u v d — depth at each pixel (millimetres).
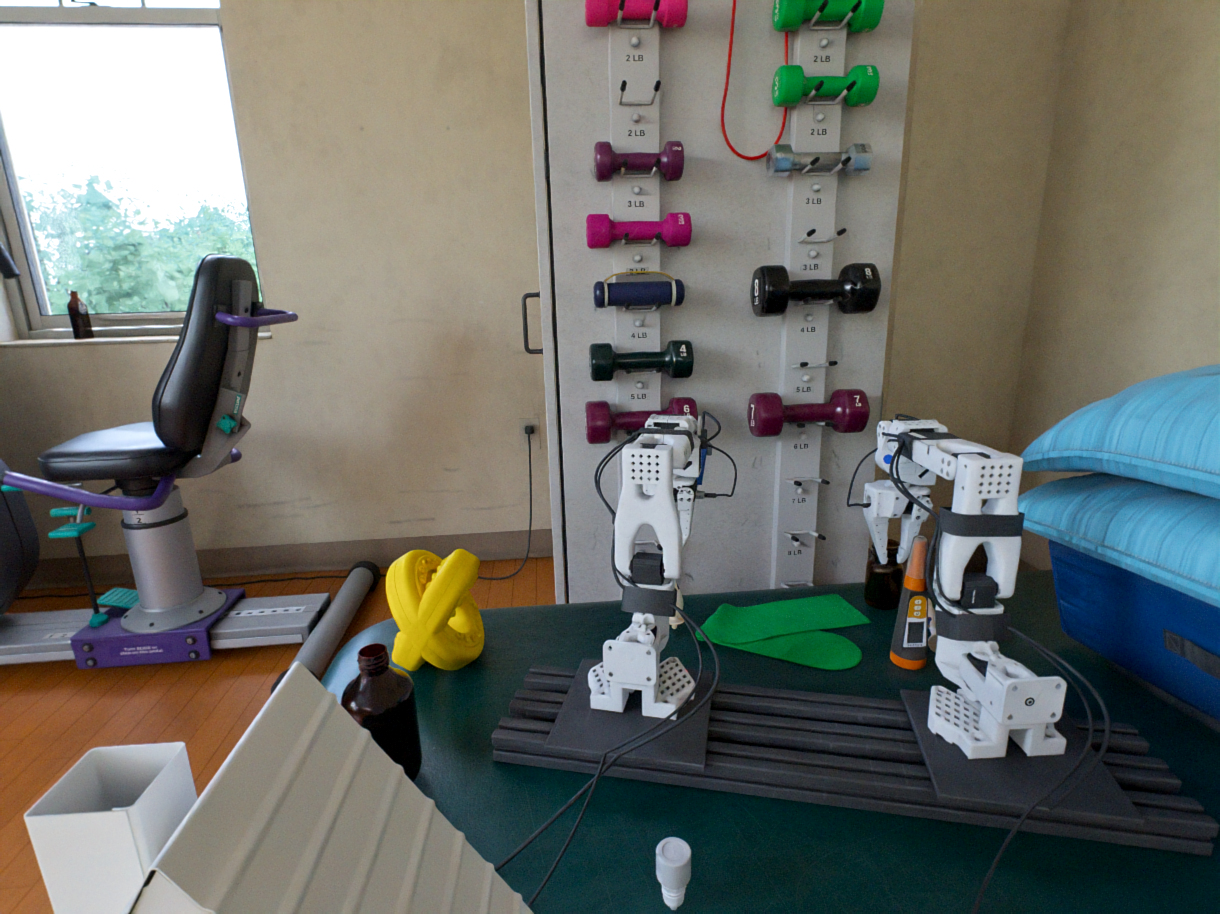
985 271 1884
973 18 1705
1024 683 542
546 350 1170
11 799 1290
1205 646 623
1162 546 612
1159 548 615
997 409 2000
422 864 255
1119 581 694
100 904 208
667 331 1180
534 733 629
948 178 1805
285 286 2061
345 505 2263
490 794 596
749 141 1110
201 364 1488
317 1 1873
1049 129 1798
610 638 854
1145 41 1516
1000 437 2025
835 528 1317
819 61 1065
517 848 526
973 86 1749
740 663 791
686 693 652
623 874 513
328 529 2280
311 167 1981
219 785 198
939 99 1749
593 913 481
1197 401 608
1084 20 1679
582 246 1128
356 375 2154
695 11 1051
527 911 298
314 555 2295
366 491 2258
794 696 675
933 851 526
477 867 284
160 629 1670
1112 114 1612
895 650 773
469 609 825
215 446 1626
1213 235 1386
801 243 1139
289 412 2163
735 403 1228
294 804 218
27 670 1735
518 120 2004
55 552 2207
